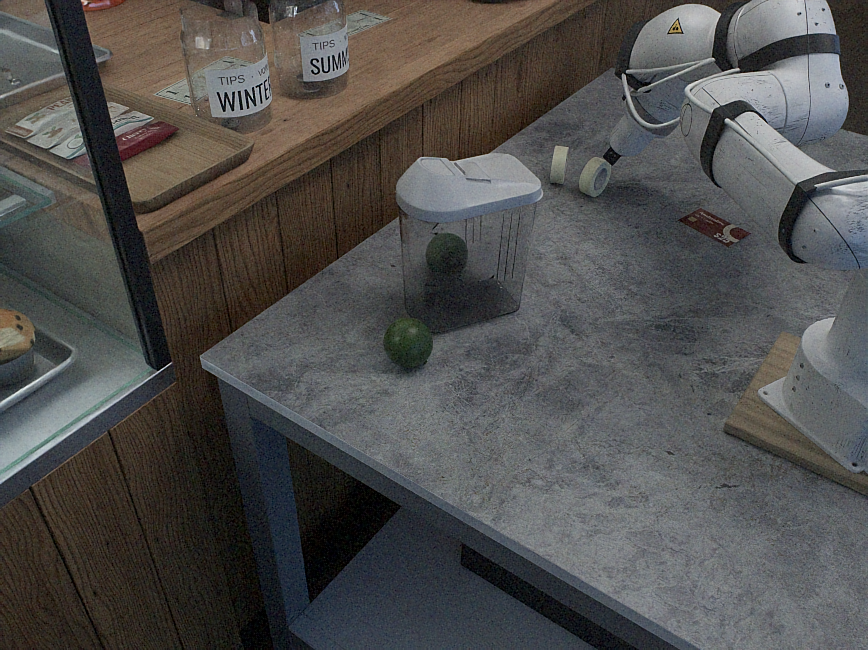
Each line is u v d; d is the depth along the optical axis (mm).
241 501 1239
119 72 1167
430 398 895
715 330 990
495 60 1330
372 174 1197
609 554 744
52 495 892
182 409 1015
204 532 1154
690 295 1042
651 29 987
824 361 814
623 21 1753
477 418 873
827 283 1066
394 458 829
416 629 1257
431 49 1247
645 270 1083
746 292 1049
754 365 942
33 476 859
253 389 905
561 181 1232
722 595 714
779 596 714
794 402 847
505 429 861
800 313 1017
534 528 765
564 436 854
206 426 1100
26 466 847
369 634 1249
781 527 770
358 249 1112
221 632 1297
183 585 1161
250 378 916
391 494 865
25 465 846
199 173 906
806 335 846
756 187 730
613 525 769
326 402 888
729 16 894
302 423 879
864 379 791
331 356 945
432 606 1287
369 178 1194
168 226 883
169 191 879
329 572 1604
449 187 863
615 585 720
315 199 1108
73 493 916
